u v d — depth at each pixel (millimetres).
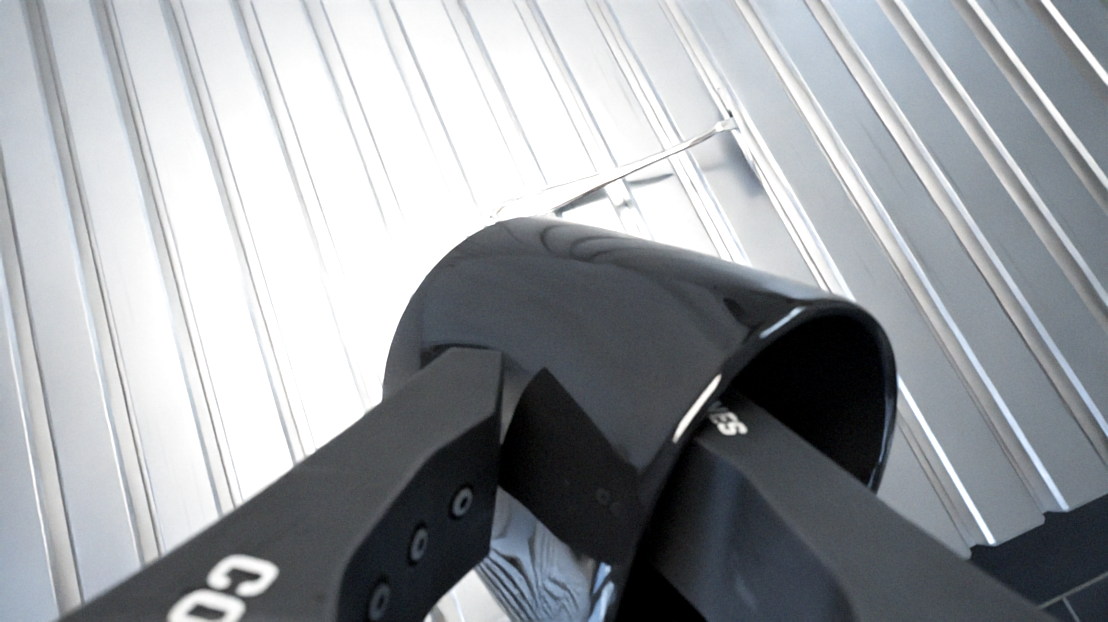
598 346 99
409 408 87
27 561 243
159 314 270
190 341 279
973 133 295
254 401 259
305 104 298
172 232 281
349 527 64
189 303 284
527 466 105
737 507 80
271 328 280
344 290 284
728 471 80
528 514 103
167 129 296
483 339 118
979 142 294
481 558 96
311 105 298
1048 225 276
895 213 276
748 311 92
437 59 303
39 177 290
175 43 312
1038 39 300
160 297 272
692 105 294
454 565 89
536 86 298
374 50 306
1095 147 283
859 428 126
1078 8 304
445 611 246
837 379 126
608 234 128
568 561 92
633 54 303
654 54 302
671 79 298
